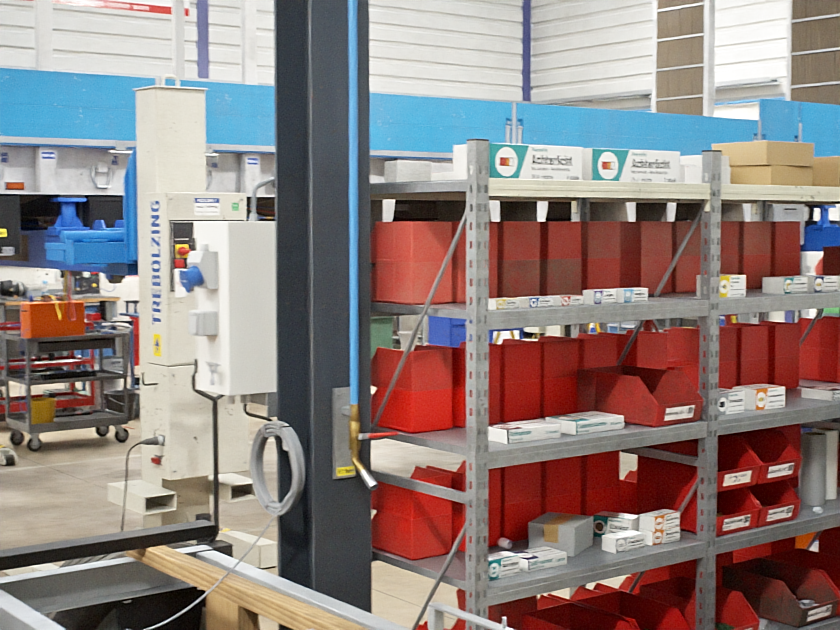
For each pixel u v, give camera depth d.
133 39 17.216
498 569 3.793
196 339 4.020
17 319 16.454
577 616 4.346
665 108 13.683
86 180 7.679
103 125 7.598
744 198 4.251
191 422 6.286
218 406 6.368
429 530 4.022
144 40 17.309
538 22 21.123
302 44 3.941
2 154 7.376
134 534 3.991
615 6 19.761
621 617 4.222
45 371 16.406
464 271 4.042
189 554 4.208
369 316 3.908
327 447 3.844
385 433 3.828
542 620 4.175
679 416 4.141
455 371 4.087
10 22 16.203
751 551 5.072
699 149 10.619
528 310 3.723
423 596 6.536
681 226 4.611
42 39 7.393
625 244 4.551
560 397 4.318
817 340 5.261
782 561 4.902
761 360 4.907
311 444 3.823
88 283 16.774
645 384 4.380
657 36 13.727
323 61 3.767
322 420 3.829
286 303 3.955
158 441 6.240
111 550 3.922
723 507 4.502
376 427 4.099
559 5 20.754
